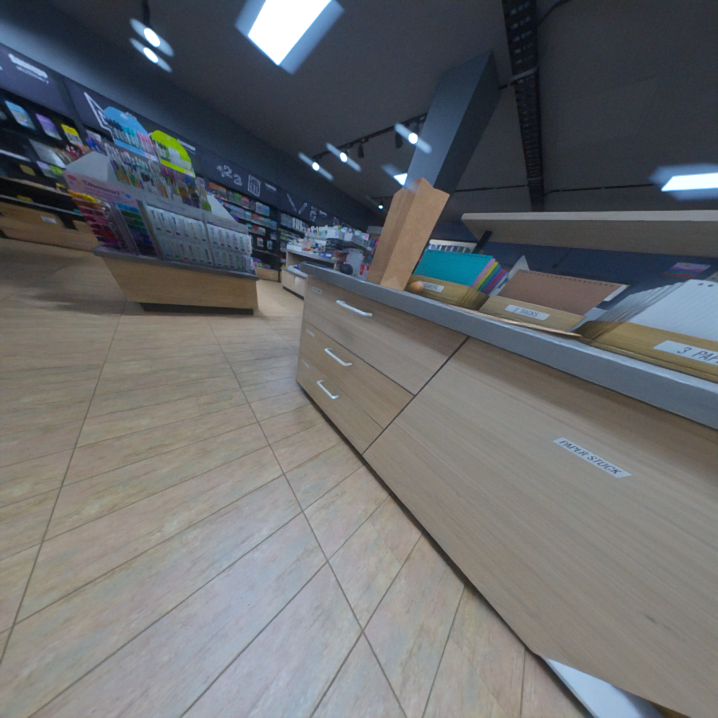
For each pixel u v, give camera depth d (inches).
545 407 10.38
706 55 42.37
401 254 16.96
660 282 104.91
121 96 90.76
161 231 53.51
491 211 135.34
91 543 17.05
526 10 40.93
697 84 47.11
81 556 16.30
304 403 40.33
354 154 113.11
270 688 13.34
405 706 13.94
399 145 87.09
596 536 10.27
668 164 68.49
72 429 24.92
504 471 13.01
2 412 24.69
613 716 13.72
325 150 117.09
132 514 19.31
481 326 10.96
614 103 55.27
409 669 15.33
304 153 126.92
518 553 13.90
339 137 101.93
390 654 15.73
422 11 47.57
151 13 65.57
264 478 25.34
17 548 15.87
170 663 13.26
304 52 64.57
